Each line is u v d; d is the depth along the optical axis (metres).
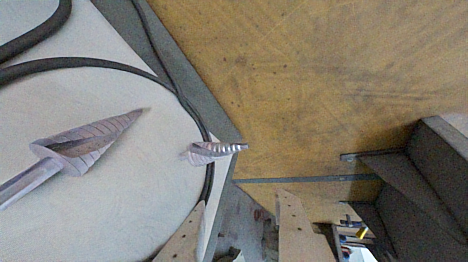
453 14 0.115
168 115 0.156
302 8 0.141
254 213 0.685
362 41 0.151
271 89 0.221
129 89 0.123
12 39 0.067
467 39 0.125
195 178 0.171
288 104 0.236
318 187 0.458
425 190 0.204
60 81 0.084
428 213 0.185
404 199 0.283
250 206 0.664
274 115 0.261
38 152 0.064
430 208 0.187
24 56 0.071
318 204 0.587
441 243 0.196
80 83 0.093
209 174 0.186
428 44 0.137
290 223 0.063
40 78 0.076
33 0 0.076
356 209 0.477
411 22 0.129
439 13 0.118
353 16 0.137
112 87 0.111
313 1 0.135
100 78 0.105
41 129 0.073
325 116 0.239
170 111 0.159
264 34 0.166
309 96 0.217
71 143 0.071
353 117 0.228
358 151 0.288
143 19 0.144
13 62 0.067
